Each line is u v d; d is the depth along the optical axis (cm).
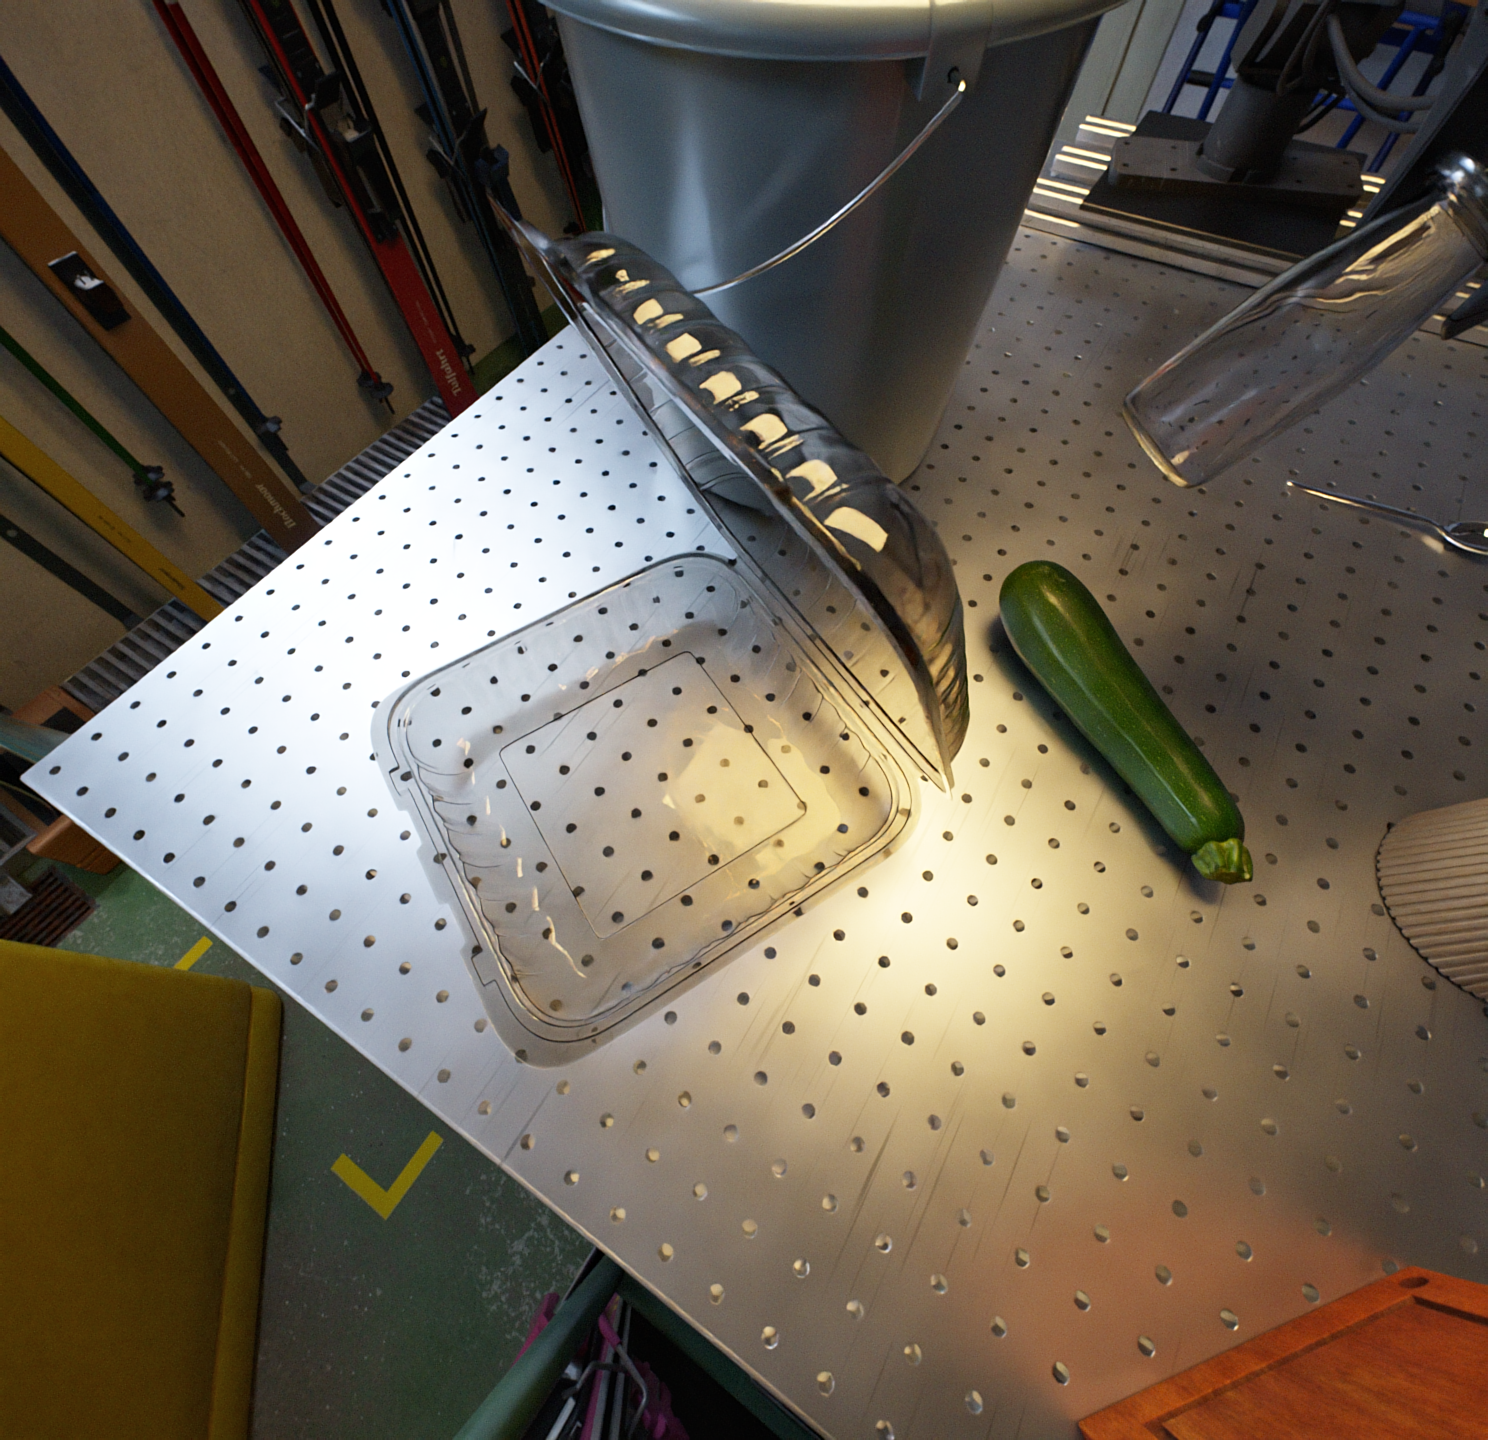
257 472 145.2
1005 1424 25.9
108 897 128.1
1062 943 34.1
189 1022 97.7
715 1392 83.4
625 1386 60.2
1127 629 43.0
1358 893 35.0
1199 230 57.6
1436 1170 29.5
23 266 117.1
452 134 146.0
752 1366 26.8
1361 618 43.1
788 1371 26.7
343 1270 101.1
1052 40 26.3
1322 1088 30.9
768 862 36.2
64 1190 76.5
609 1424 52.7
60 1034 79.8
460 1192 105.3
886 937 34.4
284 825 37.7
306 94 123.8
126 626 155.9
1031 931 34.4
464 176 150.6
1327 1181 29.3
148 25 116.2
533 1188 29.6
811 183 28.1
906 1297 27.7
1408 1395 21.3
